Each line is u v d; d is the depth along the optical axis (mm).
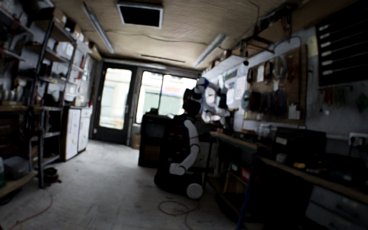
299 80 1613
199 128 4010
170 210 1826
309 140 1068
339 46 1088
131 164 3322
